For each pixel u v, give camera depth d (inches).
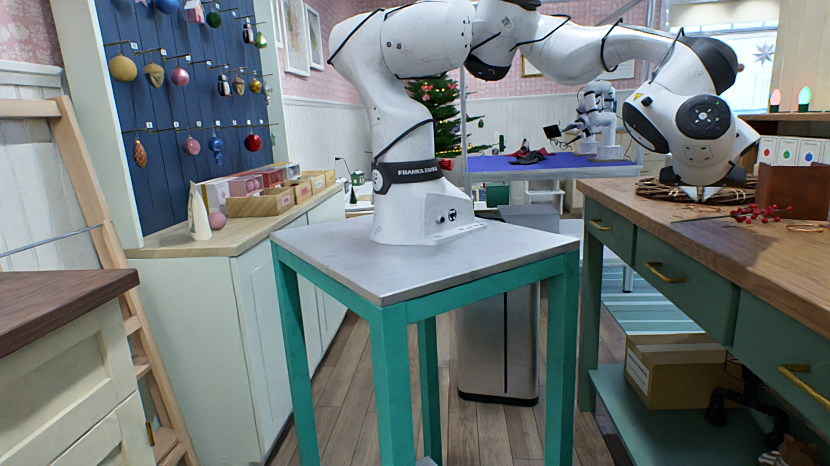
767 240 30.74
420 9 27.66
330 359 88.27
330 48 30.87
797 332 23.54
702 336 61.71
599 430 64.57
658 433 53.07
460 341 71.03
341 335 97.98
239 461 57.44
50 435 24.90
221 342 53.33
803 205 35.03
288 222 65.98
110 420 29.18
